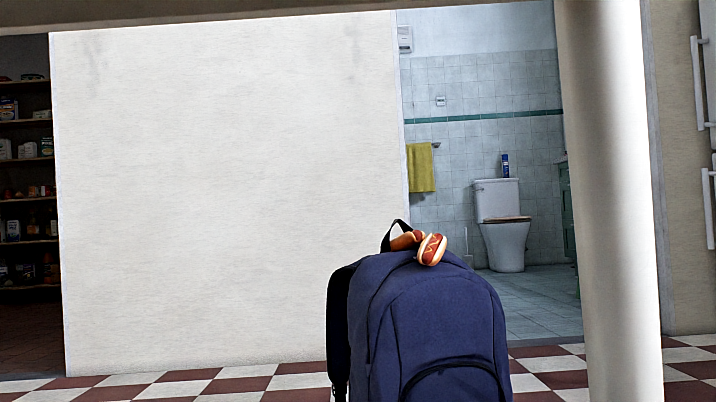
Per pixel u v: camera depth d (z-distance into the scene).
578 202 0.525
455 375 1.178
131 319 2.312
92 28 0.529
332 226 2.325
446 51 5.815
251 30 2.346
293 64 2.343
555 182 5.774
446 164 5.775
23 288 5.336
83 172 2.328
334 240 2.324
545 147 5.783
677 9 2.354
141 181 2.328
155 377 2.212
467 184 5.770
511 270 5.198
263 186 2.329
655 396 0.492
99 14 0.514
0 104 5.505
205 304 2.315
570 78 0.521
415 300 1.166
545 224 5.762
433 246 1.243
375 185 2.330
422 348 1.165
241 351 2.310
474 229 5.758
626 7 0.497
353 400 1.247
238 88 2.339
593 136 0.495
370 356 1.163
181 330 2.312
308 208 2.327
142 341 2.310
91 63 2.340
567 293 3.707
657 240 2.377
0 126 5.532
